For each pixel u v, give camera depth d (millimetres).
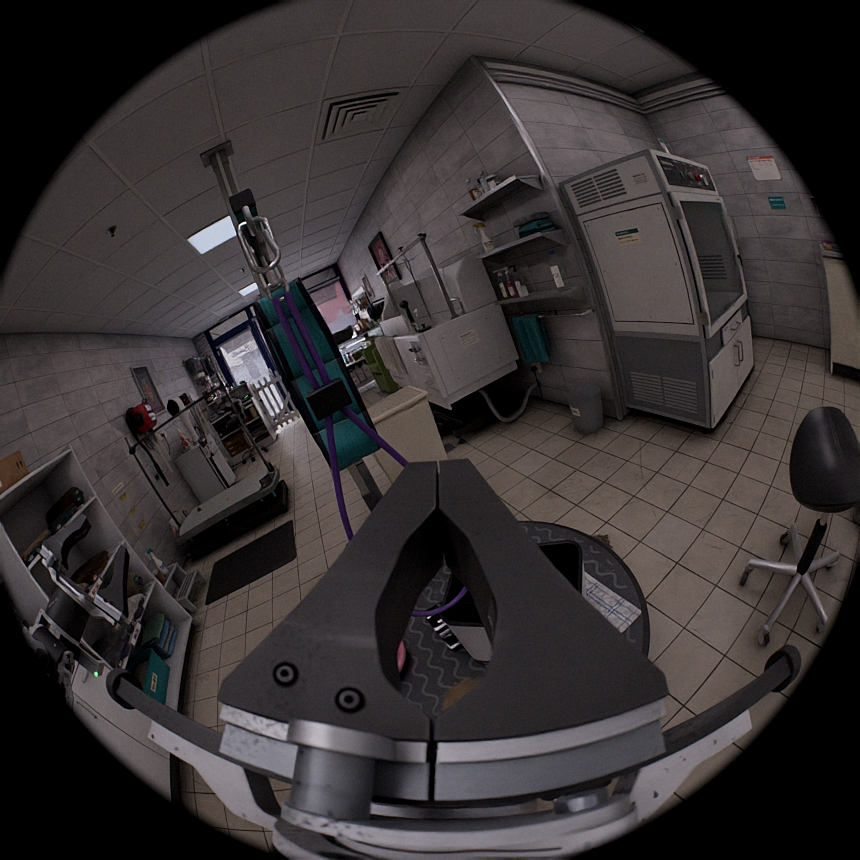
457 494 90
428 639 519
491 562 70
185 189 1375
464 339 2370
